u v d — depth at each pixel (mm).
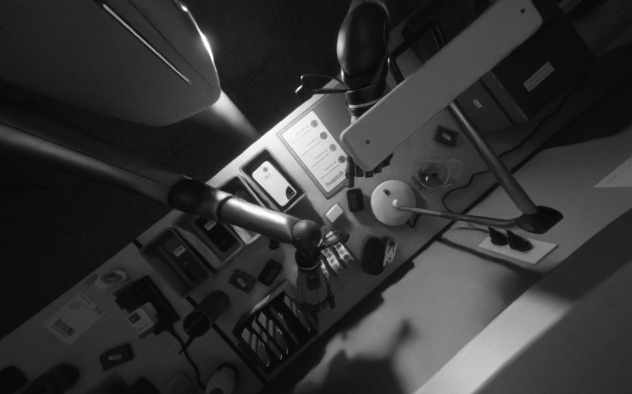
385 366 381
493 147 588
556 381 105
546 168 527
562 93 598
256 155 495
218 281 541
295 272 555
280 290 502
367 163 181
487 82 456
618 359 107
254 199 529
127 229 1366
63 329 516
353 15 193
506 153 592
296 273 556
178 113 365
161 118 359
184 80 307
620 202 349
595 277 110
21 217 1322
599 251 118
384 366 382
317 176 550
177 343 537
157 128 1362
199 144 1384
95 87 257
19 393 515
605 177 402
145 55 248
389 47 558
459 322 354
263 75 1403
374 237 541
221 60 1380
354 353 455
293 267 555
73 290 516
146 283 512
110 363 519
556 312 108
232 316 546
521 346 106
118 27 213
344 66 229
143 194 336
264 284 550
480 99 495
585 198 392
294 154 543
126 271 523
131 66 251
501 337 114
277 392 528
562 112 600
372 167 184
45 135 252
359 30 192
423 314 415
